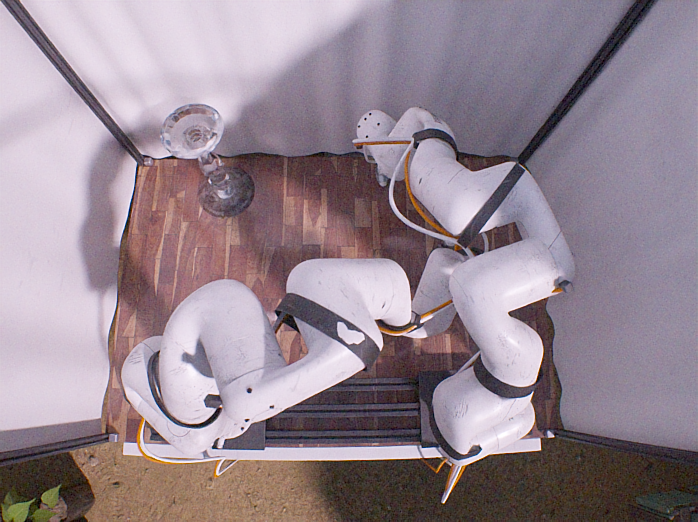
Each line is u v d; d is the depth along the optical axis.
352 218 1.119
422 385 0.959
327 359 0.425
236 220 1.113
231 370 0.432
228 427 0.781
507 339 0.486
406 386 0.964
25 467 1.546
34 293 0.733
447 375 0.966
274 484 1.557
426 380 0.962
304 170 1.160
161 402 0.547
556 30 0.723
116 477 1.550
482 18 0.715
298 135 1.076
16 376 0.667
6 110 0.645
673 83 0.599
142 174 1.152
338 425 0.964
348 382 0.965
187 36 0.747
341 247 1.094
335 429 0.955
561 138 0.990
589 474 1.570
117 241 1.076
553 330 1.752
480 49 0.796
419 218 1.122
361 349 0.435
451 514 1.532
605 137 0.798
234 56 0.800
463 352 1.018
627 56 0.712
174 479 1.555
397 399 0.983
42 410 0.743
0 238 0.642
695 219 0.571
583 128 0.874
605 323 0.816
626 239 0.734
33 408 0.716
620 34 0.681
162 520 1.507
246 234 1.102
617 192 0.759
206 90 0.899
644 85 0.663
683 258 0.590
